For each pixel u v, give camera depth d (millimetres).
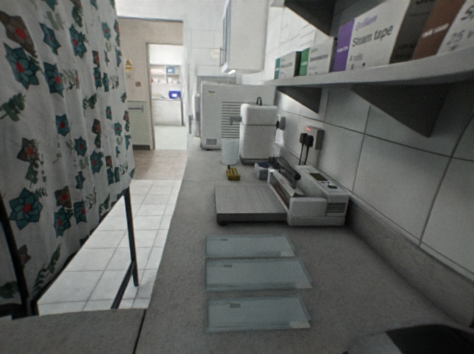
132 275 1806
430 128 582
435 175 579
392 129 706
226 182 1259
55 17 812
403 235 659
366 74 426
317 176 986
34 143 688
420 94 555
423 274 591
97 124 1068
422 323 366
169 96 9265
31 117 694
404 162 663
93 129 1051
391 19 439
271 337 478
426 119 575
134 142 5703
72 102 880
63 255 836
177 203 1012
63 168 811
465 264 533
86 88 994
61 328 488
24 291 697
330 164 1052
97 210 1090
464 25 346
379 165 758
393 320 527
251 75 2868
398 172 683
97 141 1079
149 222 2707
